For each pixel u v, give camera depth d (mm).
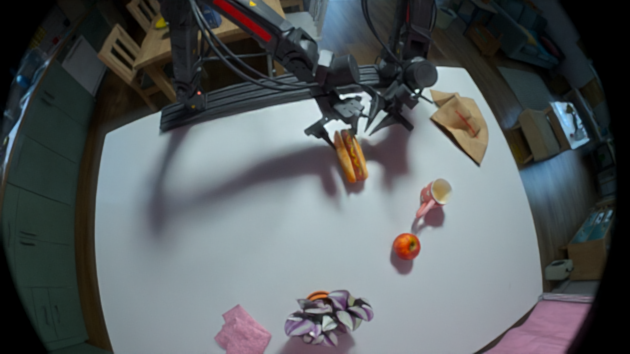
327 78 392
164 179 552
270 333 424
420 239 495
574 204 1250
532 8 1523
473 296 436
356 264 481
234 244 498
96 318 1018
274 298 458
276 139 584
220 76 1689
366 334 426
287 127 595
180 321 431
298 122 600
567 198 1280
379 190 536
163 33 875
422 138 583
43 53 821
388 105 464
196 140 589
